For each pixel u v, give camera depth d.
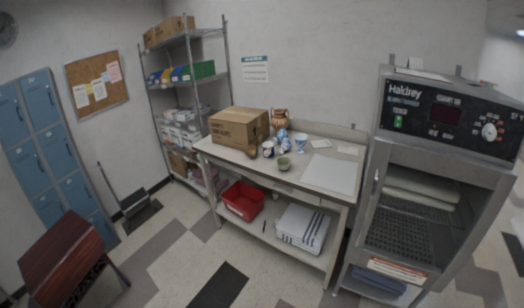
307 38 1.191
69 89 1.253
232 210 1.648
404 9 0.763
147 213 2.071
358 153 1.131
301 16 1.146
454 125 0.433
